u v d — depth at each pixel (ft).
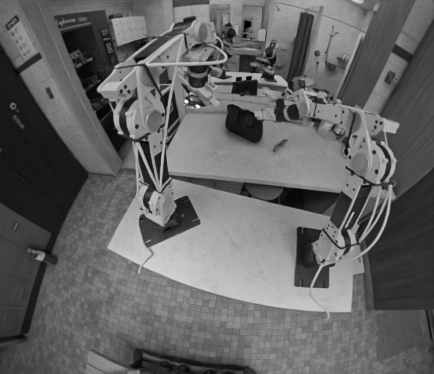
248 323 3.174
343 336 2.641
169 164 2.336
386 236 3.132
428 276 1.519
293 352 2.614
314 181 2.197
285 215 1.830
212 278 1.430
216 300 3.525
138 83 0.642
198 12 1.620
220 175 2.226
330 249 1.083
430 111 1.157
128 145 6.859
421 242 1.937
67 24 2.002
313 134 2.901
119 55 7.020
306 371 2.222
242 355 2.672
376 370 1.723
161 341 2.804
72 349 2.099
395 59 1.389
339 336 2.667
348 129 0.818
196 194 1.984
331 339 2.663
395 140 2.044
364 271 3.651
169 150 2.515
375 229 3.635
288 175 2.249
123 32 5.735
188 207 1.842
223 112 3.178
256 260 1.536
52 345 1.957
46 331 2.144
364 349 2.233
